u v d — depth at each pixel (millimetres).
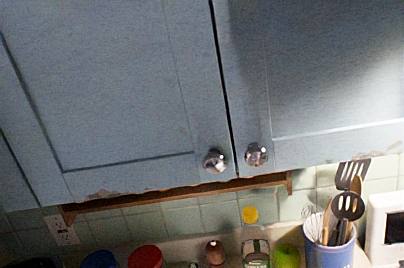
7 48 425
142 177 514
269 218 972
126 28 418
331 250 782
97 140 492
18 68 440
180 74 438
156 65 440
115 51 431
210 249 832
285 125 484
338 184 832
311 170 895
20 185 518
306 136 484
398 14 414
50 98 460
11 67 431
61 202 534
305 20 416
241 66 434
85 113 471
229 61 431
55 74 444
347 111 475
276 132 489
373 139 488
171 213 958
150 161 501
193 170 509
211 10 684
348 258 808
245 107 461
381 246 899
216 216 966
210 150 490
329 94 462
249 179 846
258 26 411
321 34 424
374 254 914
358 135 484
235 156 541
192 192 840
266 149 493
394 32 424
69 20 412
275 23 417
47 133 485
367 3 407
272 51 433
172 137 491
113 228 982
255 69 436
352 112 476
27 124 469
